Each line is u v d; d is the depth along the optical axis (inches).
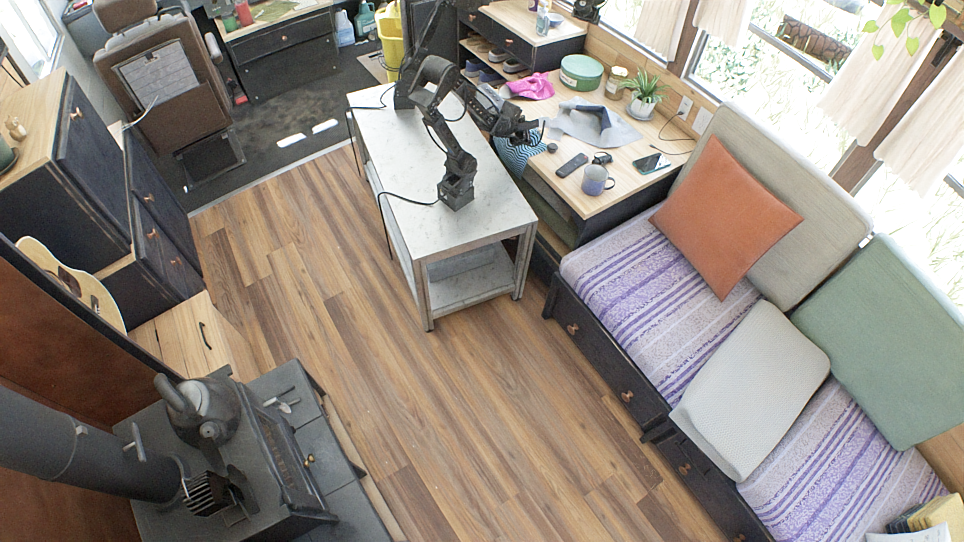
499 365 71.02
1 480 21.43
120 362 34.36
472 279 72.55
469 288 71.64
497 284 72.11
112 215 42.78
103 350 32.11
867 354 44.52
